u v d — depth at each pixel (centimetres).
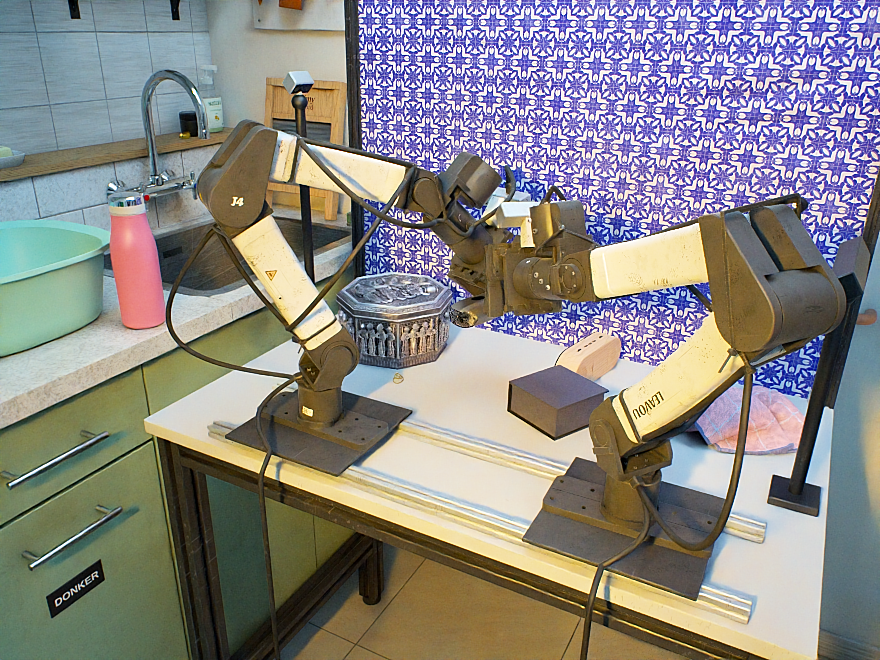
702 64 111.7
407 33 133.2
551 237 87.2
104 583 122.9
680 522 84.8
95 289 121.1
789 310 59.0
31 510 108.0
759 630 74.5
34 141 160.1
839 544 162.4
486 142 133.1
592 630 178.8
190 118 184.7
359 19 136.8
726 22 108.2
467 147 135.2
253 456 103.0
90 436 111.5
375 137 144.0
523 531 85.4
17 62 153.5
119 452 120.2
